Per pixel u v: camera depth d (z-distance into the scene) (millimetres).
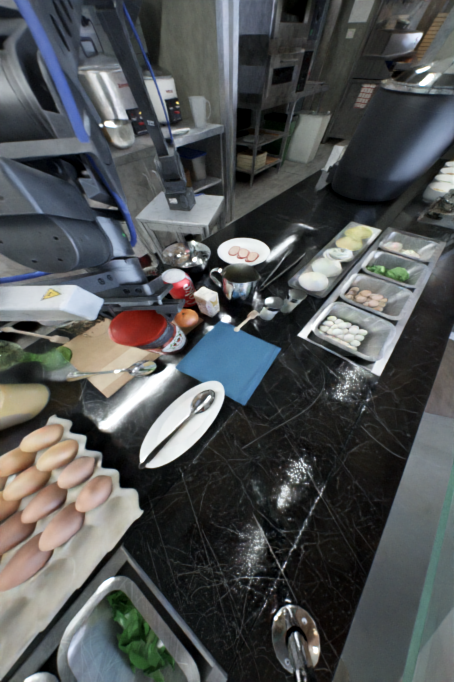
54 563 206
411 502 328
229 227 587
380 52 2485
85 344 364
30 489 219
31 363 348
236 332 355
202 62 1053
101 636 201
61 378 332
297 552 218
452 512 286
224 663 180
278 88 1747
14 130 102
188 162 1526
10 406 256
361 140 535
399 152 502
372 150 526
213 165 1542
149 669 192
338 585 204
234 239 516
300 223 594
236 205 2315
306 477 254
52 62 82
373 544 220
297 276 460
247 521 232
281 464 262
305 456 267
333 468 259
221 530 228
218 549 220
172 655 180
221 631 189
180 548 220
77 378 326
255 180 2704
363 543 221
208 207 674
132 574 220
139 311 241
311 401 307
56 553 200
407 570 253
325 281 420
